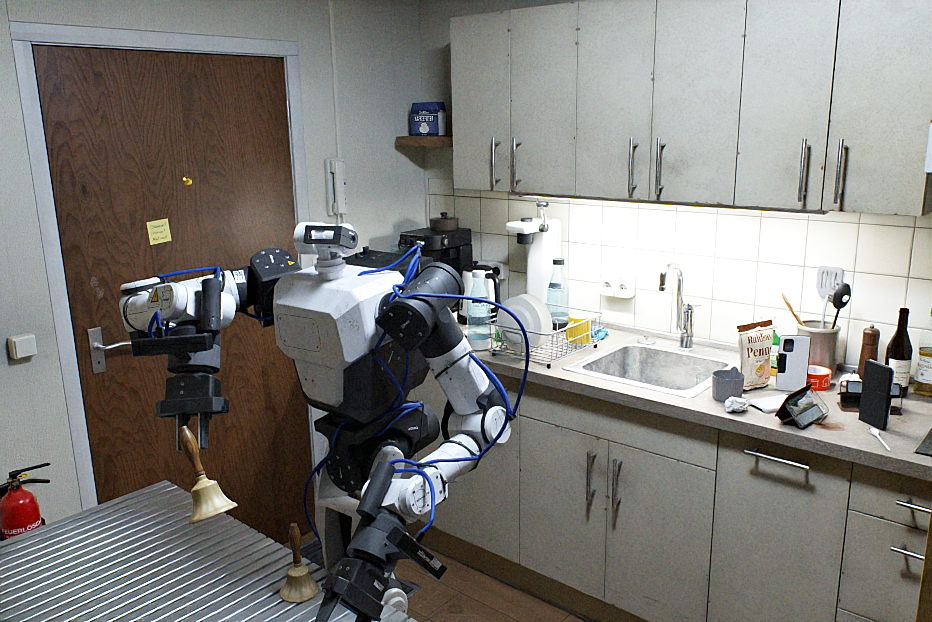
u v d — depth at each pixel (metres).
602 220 2.967
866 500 1.968
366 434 1.656
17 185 2.265
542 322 2.647
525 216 3.200
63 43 2.317
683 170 2.377
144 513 2.016
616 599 2.551
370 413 1.613
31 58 2.248
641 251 2.885
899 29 1.938
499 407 1.551
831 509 2.031
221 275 1.686
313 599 1.634
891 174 2.012
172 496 2.093
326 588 1.255
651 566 2.435
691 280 2.778
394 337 1.500
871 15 1.971
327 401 1.609
